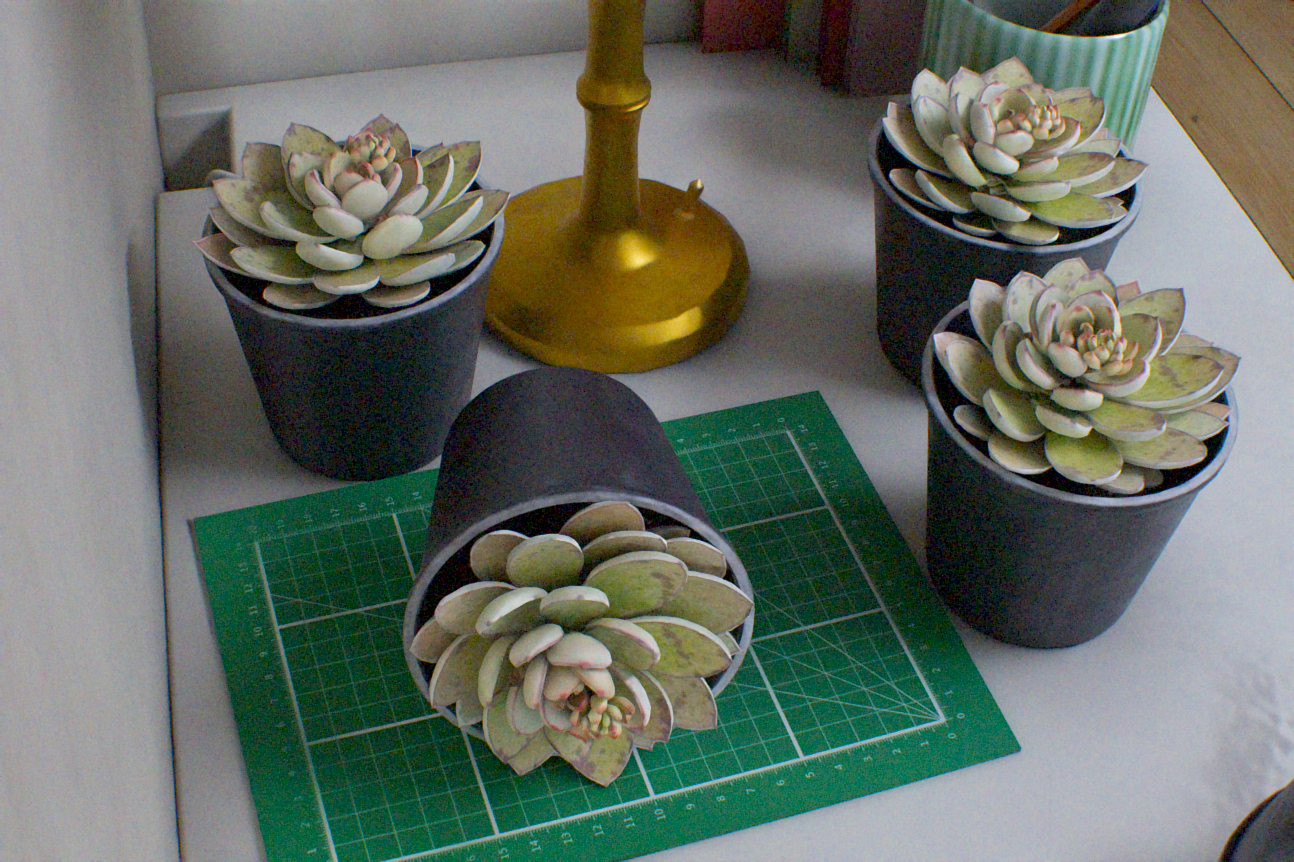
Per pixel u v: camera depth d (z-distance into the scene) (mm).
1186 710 578
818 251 745
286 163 590
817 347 701
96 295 508
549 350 681
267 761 548
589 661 493
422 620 535
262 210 571
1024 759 562
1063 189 607
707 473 646
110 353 528
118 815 412
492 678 505
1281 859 450
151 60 802
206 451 648
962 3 703
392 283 580
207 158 825
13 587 320
